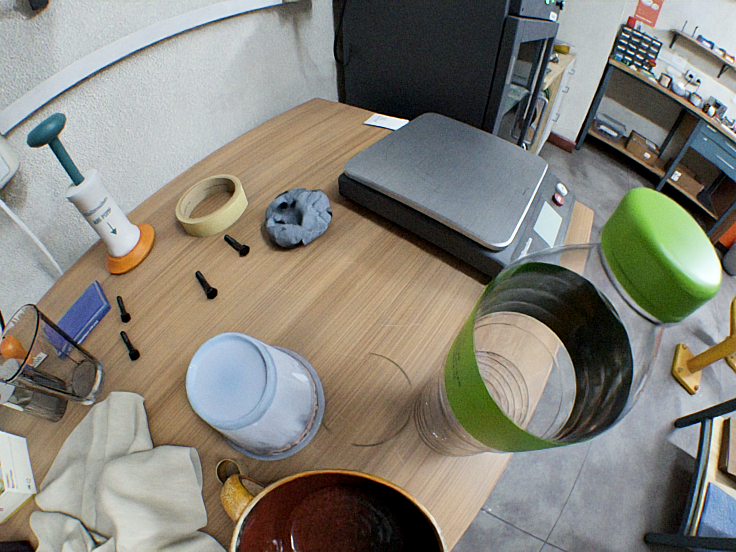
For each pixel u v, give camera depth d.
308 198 0.295
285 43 0.438
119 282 0.271
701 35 0.895
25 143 0.180
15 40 0.104
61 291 0.261
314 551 0.140
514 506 0.749
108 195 0.237
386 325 0.250
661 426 0.824
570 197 0.329
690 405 0.847
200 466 0.169
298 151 0.407
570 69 1.452
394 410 0.208
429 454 0.188
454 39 0.386
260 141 0.432
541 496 0.757
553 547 0.631
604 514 0.665
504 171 0.308
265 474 0.176
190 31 0.292
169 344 0.232
